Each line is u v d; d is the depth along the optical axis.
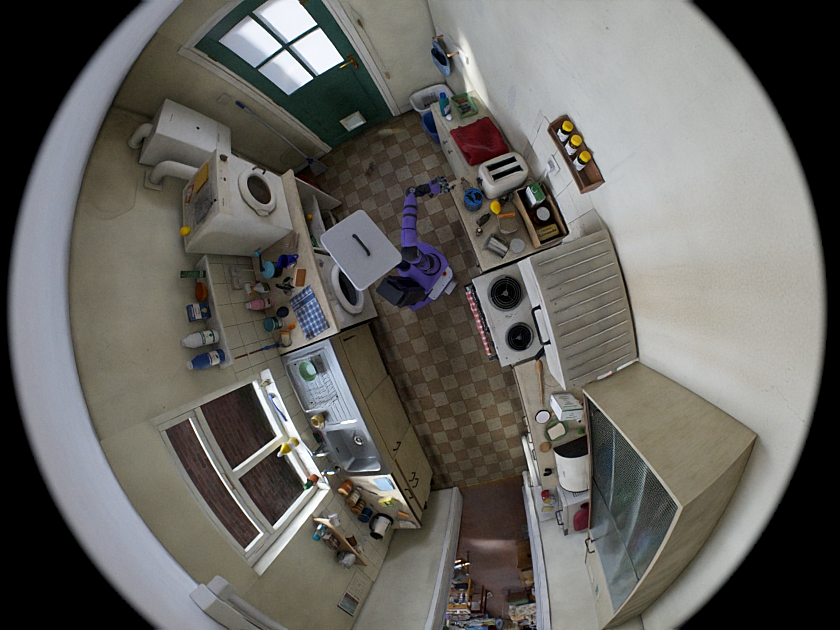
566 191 0.959
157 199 0.901
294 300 1.652
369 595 1.187
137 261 0.763
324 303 1.606
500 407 2.325
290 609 0.616
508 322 1.377
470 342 2.328
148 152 0.702
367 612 0.982
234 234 1.231
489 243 1.248
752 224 0.128
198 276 1.107
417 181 2.272
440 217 2.266
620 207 0.624
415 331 2.433
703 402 0.350
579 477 1.174
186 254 1.133
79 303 0.363
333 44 1.082
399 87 1.809
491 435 2.374
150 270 0.852
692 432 0.310
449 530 1.862
